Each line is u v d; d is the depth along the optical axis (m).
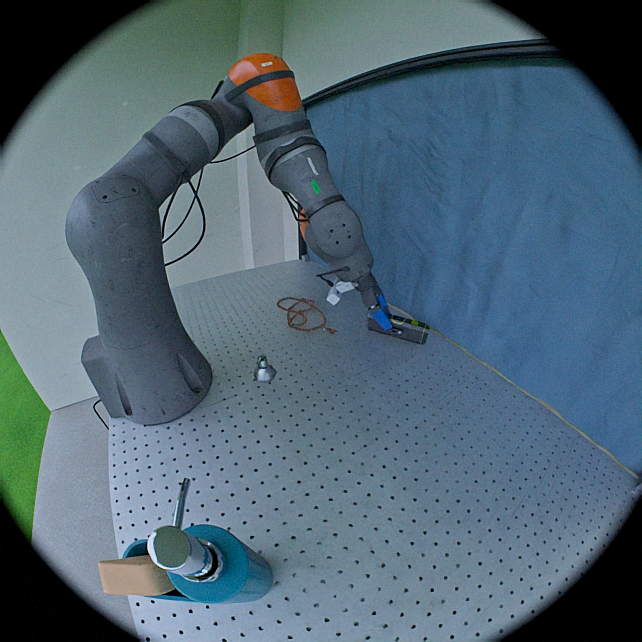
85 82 0.543
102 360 0.370
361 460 0.381
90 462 0.938
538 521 0.228
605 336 0.291
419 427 0.432
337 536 0.273
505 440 0.381
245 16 0.688
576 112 0.198
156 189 0.373
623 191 0.190
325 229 0.480
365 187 0.771
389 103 0.556
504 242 0.452
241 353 0.620
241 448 0.396
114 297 0.303
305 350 0.634
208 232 1.393
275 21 0.736
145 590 0.109
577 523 0.195
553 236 0.351
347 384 0.534
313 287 0.960
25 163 0.554
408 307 0.782
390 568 0.226
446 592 0.180
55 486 0.724
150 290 0.348
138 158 0.313
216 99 0.390
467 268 0.558
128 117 0.808
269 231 1.409
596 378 0.312
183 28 0.640
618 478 0.219
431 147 0.520
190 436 0.406
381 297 0.672
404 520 0.287
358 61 0.584
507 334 0.506
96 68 0.532
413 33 0.384
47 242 0.834
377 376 0.554
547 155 0.296
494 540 0.228
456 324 0.631
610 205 0.222
